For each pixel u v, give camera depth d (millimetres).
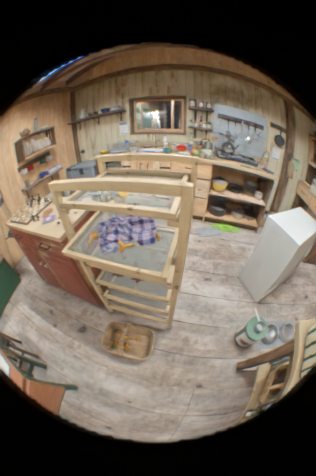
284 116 1066
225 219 2053
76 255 597
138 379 842
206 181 1766
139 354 1000
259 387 503
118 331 1142
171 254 595
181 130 1946
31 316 1130
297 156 1420
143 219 739
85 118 1764
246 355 902
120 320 1222
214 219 2170
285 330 958
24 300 1251
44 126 1318
